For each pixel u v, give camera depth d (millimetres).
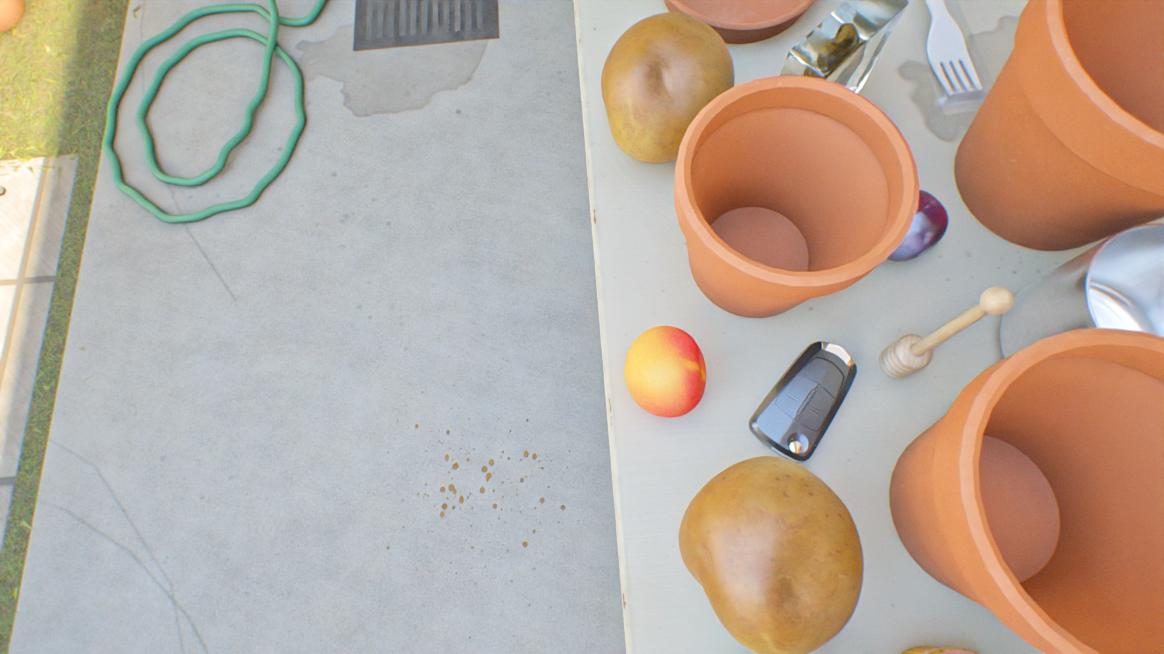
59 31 1516
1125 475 305
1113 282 364
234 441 1196
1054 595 308
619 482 365
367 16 1484
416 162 1362
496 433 1179
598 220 416
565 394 1195
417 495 1151
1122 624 267
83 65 1482
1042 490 346
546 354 1220
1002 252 397
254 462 1182
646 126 374
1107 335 256
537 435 1174
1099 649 245
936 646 333
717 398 377
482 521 1132
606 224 415
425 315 1255
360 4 1496
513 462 1161
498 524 1130
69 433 1215
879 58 444
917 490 304
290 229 1326
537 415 1185
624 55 373
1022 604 229
